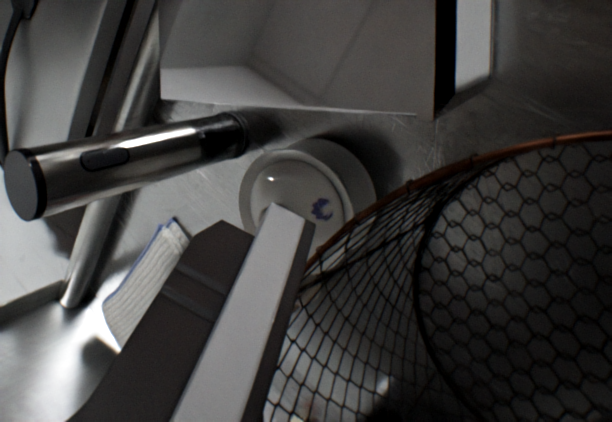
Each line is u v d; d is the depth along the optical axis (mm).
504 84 296
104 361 632
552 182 282
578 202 273
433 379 347
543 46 278
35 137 603
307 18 212
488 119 306
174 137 381
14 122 643
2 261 761
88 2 489
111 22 493
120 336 598
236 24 241
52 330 644
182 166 386
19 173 292
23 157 285
